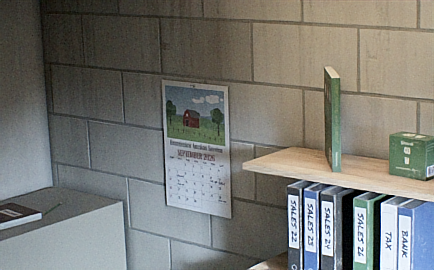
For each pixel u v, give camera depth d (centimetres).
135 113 355.5
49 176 393.4
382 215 260.4
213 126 330.8
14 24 370.6
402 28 277.3
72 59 372.6
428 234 261.9
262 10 308.6
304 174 276.1
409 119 281.3
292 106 308.3
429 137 263.6
